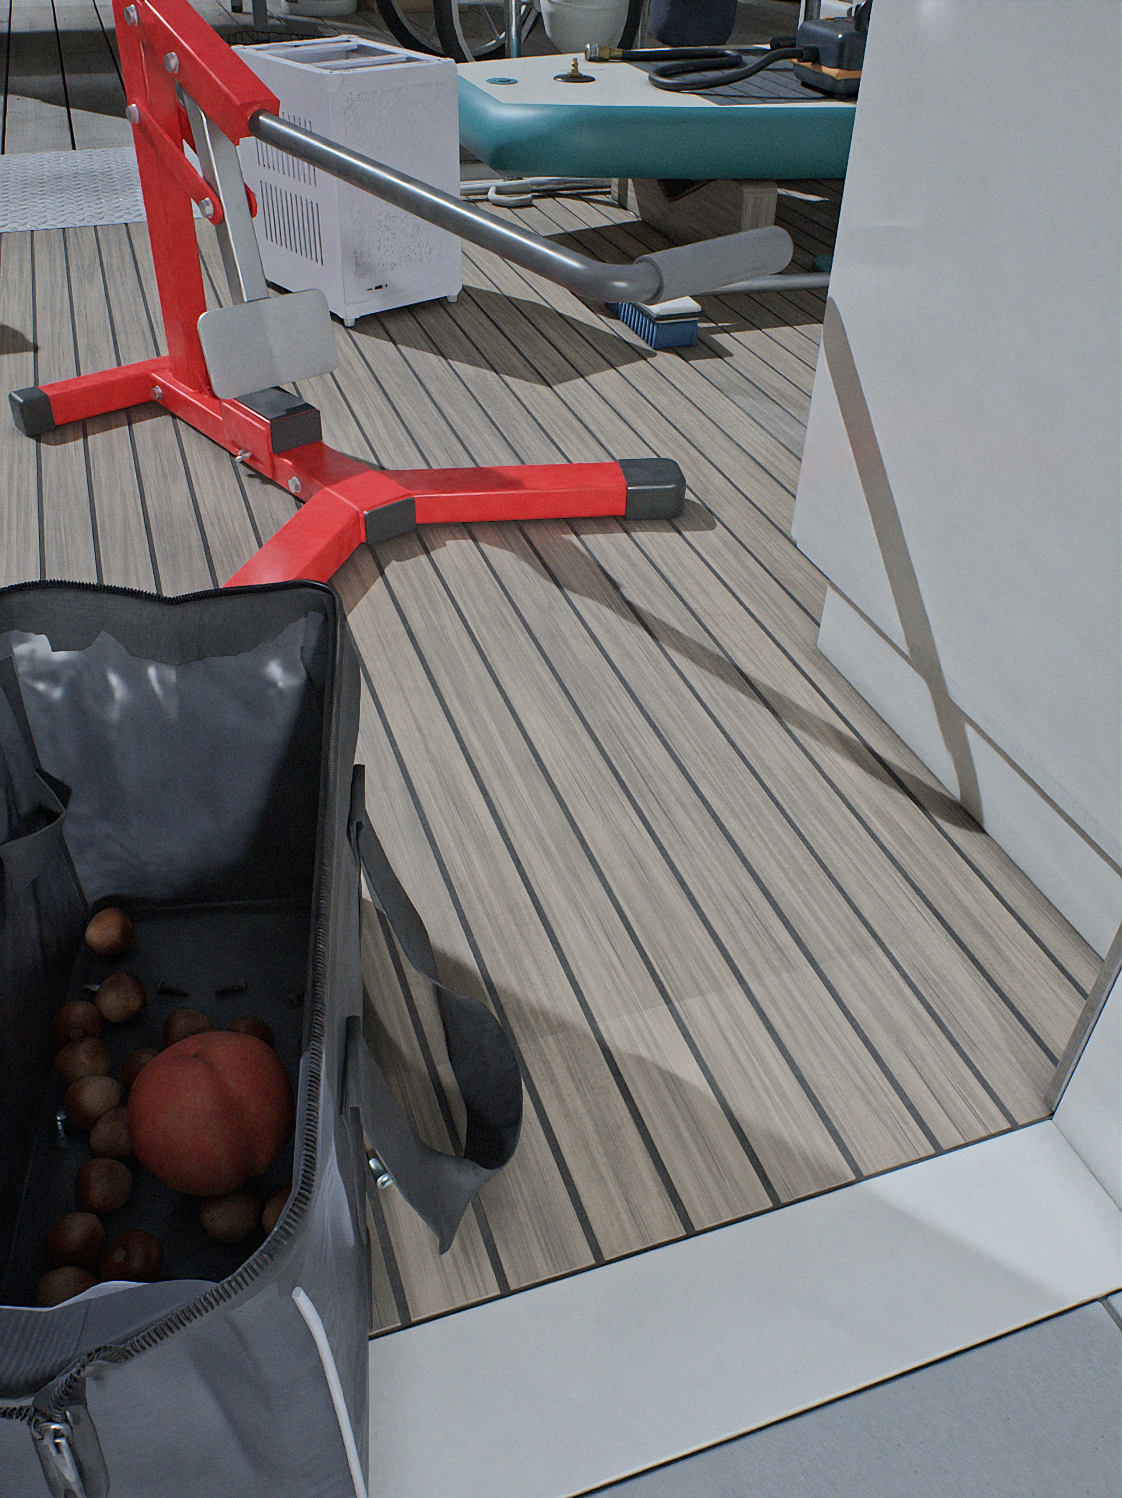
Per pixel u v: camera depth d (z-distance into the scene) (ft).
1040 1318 2.042
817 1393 1.931
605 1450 1.855
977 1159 2.277
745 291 5.837
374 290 5.647
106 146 8.471
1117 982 2.103
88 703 2.334
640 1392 1.926
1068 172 2.293
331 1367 1.490
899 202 2.800
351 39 5.772
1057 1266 2.110
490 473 4.205
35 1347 1.263
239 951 2.609
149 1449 1.577
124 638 2.331
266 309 4.160
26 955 2.277
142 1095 1.978
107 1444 1.552
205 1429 1.604
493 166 5.852
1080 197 2.277
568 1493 1.806
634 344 5.608
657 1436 1.874
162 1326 1.204
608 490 4.163
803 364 5.471
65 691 2.329
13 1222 2.104
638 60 6.820
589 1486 1.816
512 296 6.097
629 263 6.585
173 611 2.363
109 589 2.328
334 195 5.312
